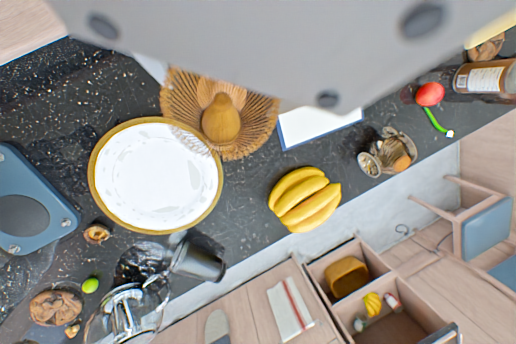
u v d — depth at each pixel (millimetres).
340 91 53
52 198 415
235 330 1490
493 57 580
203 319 1662
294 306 1399
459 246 1691
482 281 1629
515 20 354
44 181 410
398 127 580
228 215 543
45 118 386
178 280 571
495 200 1605
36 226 424
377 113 550
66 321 515
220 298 1758
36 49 290
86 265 496
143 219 474
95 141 417
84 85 384
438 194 2061
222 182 487
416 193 1983
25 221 416
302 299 1477
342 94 54
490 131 1635
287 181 514
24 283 475
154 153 443
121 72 391
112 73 388
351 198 623
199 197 493
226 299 1727
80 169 427
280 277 1691
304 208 489
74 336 551
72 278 498
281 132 499
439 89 512
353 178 600
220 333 1448
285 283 1561
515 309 1437
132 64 391
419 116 585
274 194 522
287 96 59
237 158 499
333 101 55
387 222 2017
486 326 1427
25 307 493
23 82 362
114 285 530
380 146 509
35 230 426
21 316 498
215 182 484
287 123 495
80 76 378
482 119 645
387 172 528
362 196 1835
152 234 510
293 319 1334
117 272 520
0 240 418
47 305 491
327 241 1910
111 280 524
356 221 1915
